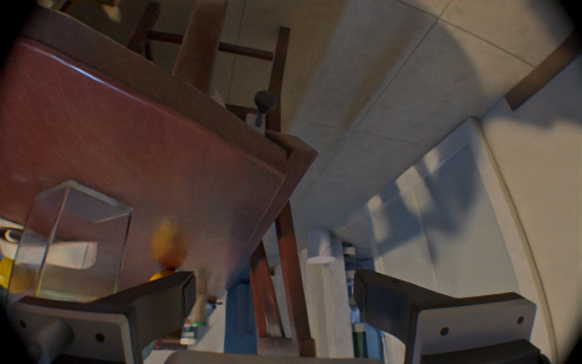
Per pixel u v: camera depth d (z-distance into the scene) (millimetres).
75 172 183
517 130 1082
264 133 334
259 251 677
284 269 506
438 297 112
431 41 918
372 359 63
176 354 58
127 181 197
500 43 913
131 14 783
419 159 1584
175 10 789
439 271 1351
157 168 184
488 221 1128
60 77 113
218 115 165
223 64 978
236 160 180
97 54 117
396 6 809
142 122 144
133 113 138
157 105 136
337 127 1310
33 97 120
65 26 108
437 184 1440
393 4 803
